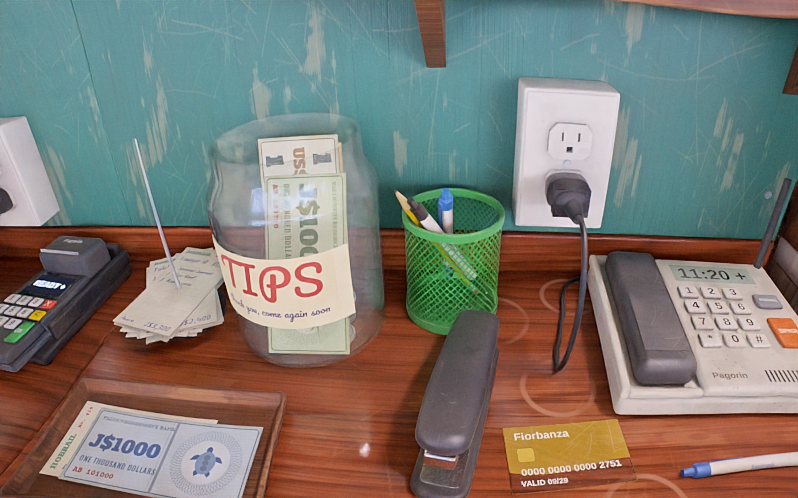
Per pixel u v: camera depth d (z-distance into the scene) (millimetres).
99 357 394
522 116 366
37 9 375
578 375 370
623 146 407
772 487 266
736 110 373
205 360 395
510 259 479
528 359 388
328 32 379
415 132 421
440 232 378
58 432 311
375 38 379
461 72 388
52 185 484
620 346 347
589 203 359
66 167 469
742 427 308
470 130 415
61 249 447
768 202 415
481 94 397
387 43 380
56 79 413
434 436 263
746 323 349
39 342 379
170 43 389
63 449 301
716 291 387
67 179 478
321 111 417
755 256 447
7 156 420
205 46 390
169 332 377
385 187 452
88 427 320
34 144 451
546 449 313
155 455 304
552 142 367
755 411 309
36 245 534
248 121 427
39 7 374
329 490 294
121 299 468
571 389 358
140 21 378
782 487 265
